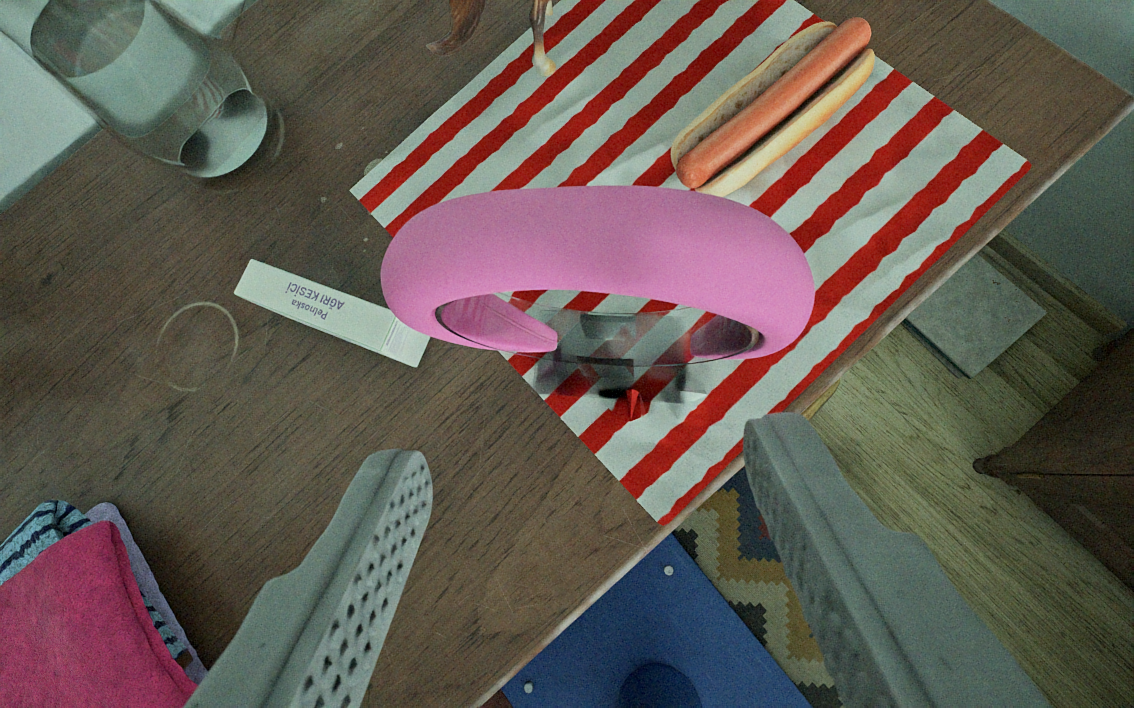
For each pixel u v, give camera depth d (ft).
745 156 0.970
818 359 0.958
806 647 3.314
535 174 1.113
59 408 1.157
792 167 1.039
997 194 0.975
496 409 1.023
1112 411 2.639
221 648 1.000
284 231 1.172
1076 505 2.747
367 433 1.048
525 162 1.121
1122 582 3.174
